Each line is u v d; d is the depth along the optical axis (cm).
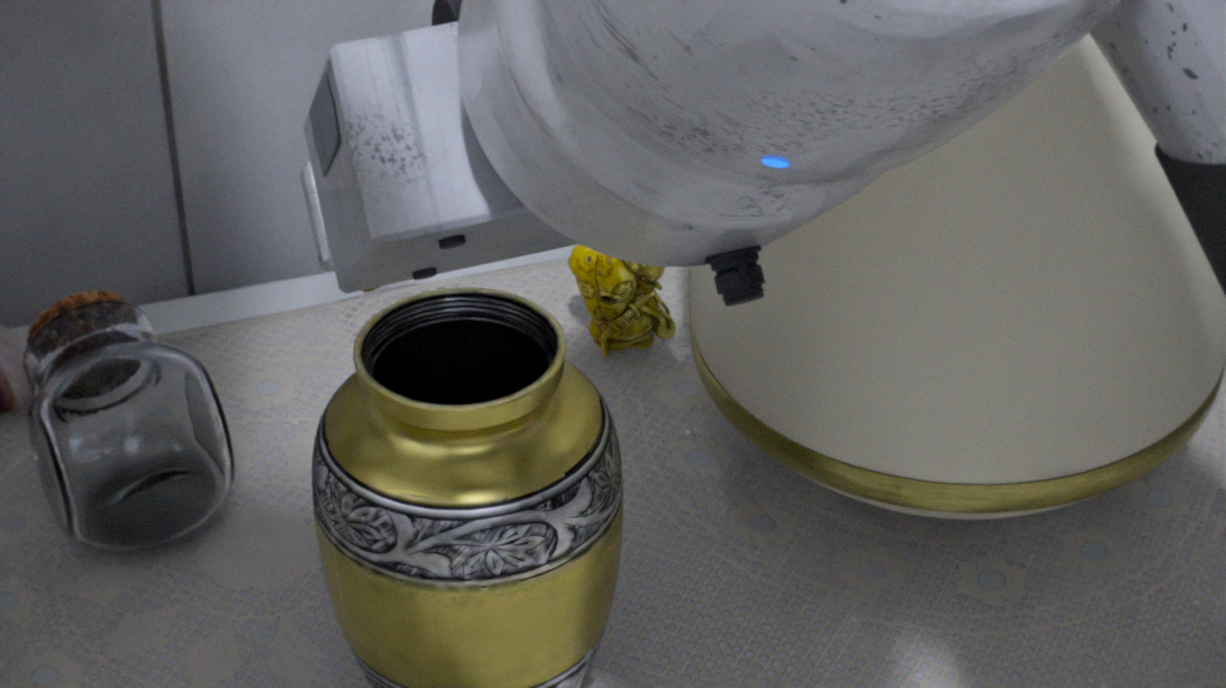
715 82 30.8
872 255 68.8
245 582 77.8
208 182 97.6
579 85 36.1
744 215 37.7
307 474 83.0
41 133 93.3
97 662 74.1
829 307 70.8
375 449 64.8
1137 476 74.6
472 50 40.6
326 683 73.5
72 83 92.5
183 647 74.8
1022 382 70.3
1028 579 78.4
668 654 75.0
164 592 77.2
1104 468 73.3
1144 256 68.8
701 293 77.8
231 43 94.1
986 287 68.2
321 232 52.2
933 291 68.7
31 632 75.2
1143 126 65.9
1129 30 35.4
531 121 38.2
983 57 28.3
